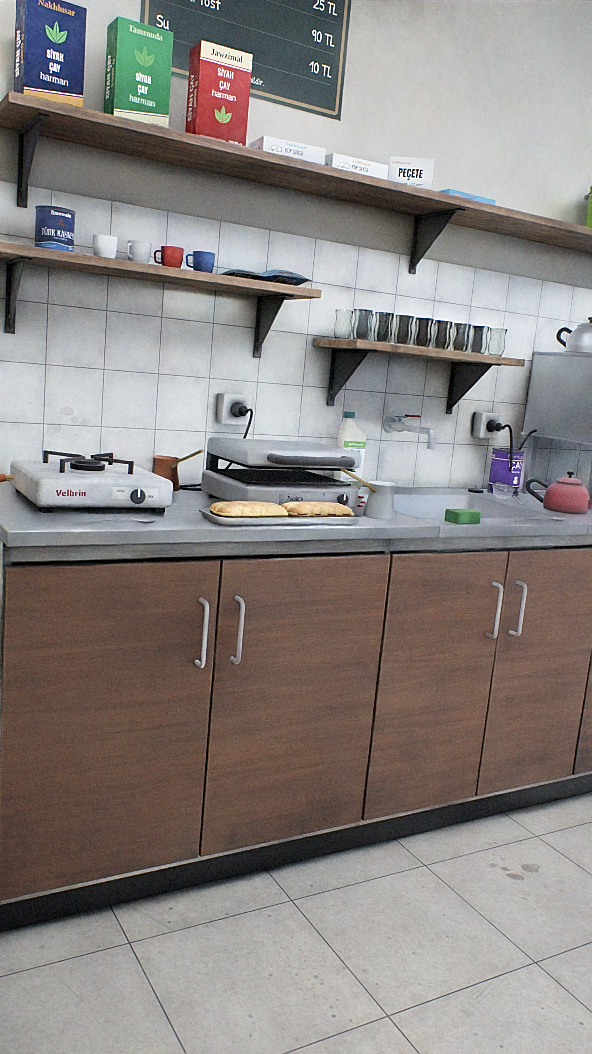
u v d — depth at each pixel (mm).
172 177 2216
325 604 1982
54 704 1706
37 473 1817
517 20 2641
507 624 2288
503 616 2275
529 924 2014
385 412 2681
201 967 1771
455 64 2564
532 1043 1646
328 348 2535
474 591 2205
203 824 1939
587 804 2638
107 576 1707
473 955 1886
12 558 1627
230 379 2401
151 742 1831
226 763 1936
